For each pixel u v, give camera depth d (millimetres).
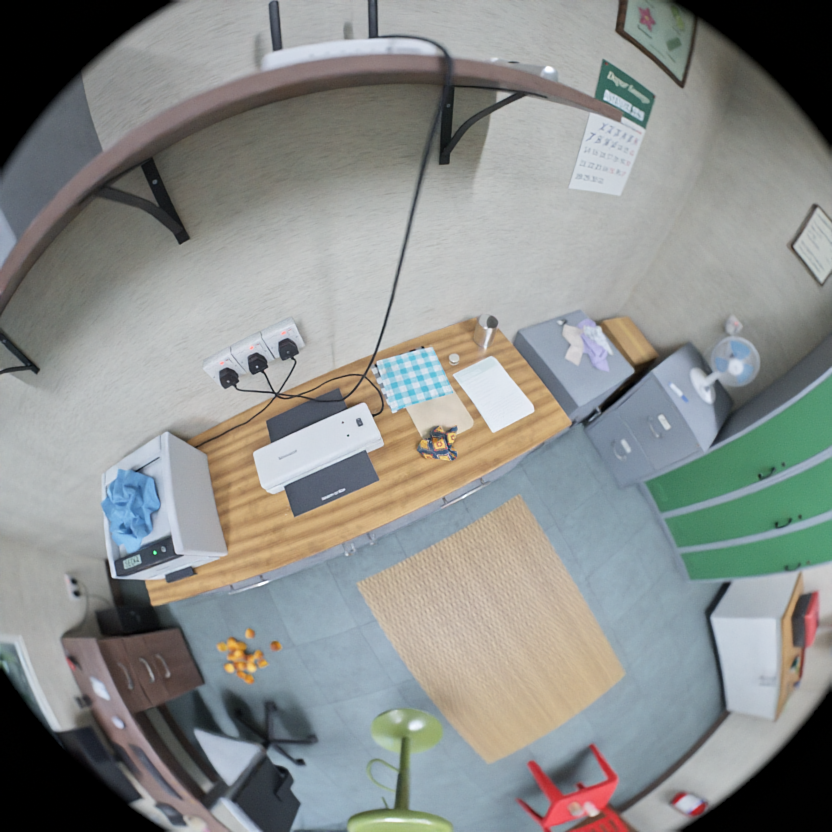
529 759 707
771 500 564
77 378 325
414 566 1314
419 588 1264
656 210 756
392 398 818
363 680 1019
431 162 422
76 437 408
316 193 393
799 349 462
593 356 1115
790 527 434
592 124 370
